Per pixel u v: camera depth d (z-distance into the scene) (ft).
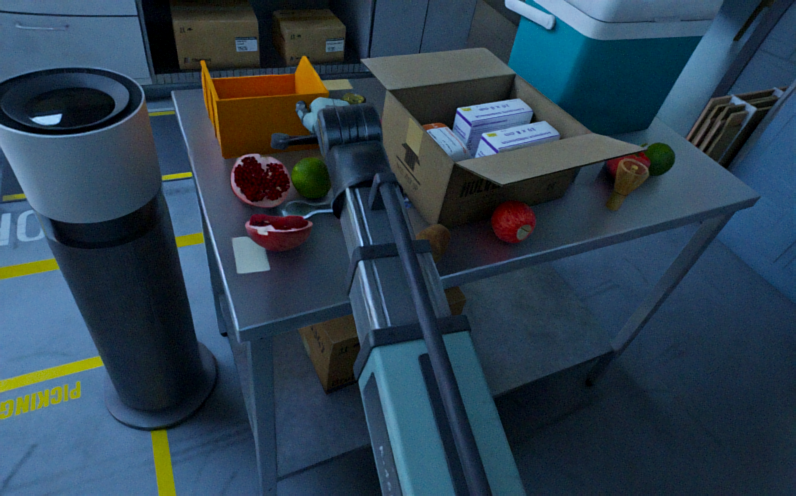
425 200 3.002
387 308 1.495
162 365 4.354
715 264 7.806
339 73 9.826
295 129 3.264
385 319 1.477
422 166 2.938
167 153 7.665
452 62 3.513
